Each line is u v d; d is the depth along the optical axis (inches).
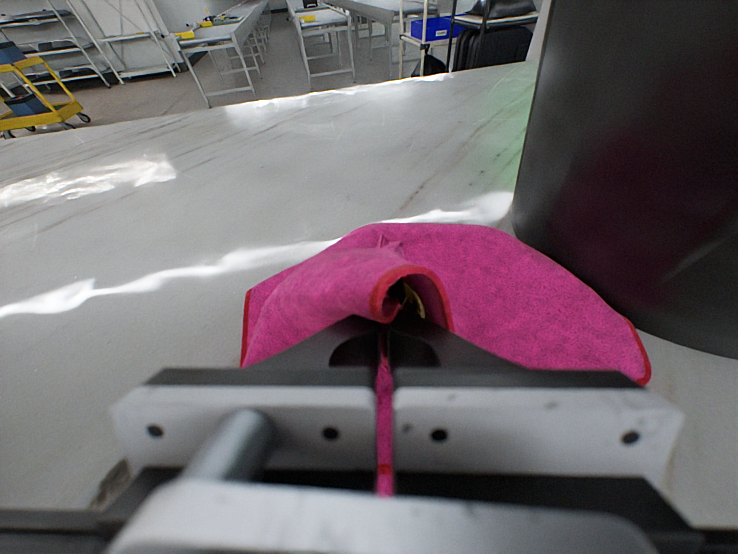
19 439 5.20
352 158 12.09
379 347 3.86
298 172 11.60
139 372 5.94
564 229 5.75
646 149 3.81
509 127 13.01
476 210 8.88
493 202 9.10
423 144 12.49
